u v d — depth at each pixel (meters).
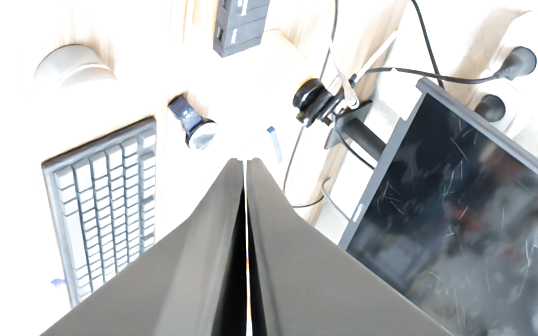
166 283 0.065
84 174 0.622
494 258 0.768
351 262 0.069
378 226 0.904
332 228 1.338
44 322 0.820
